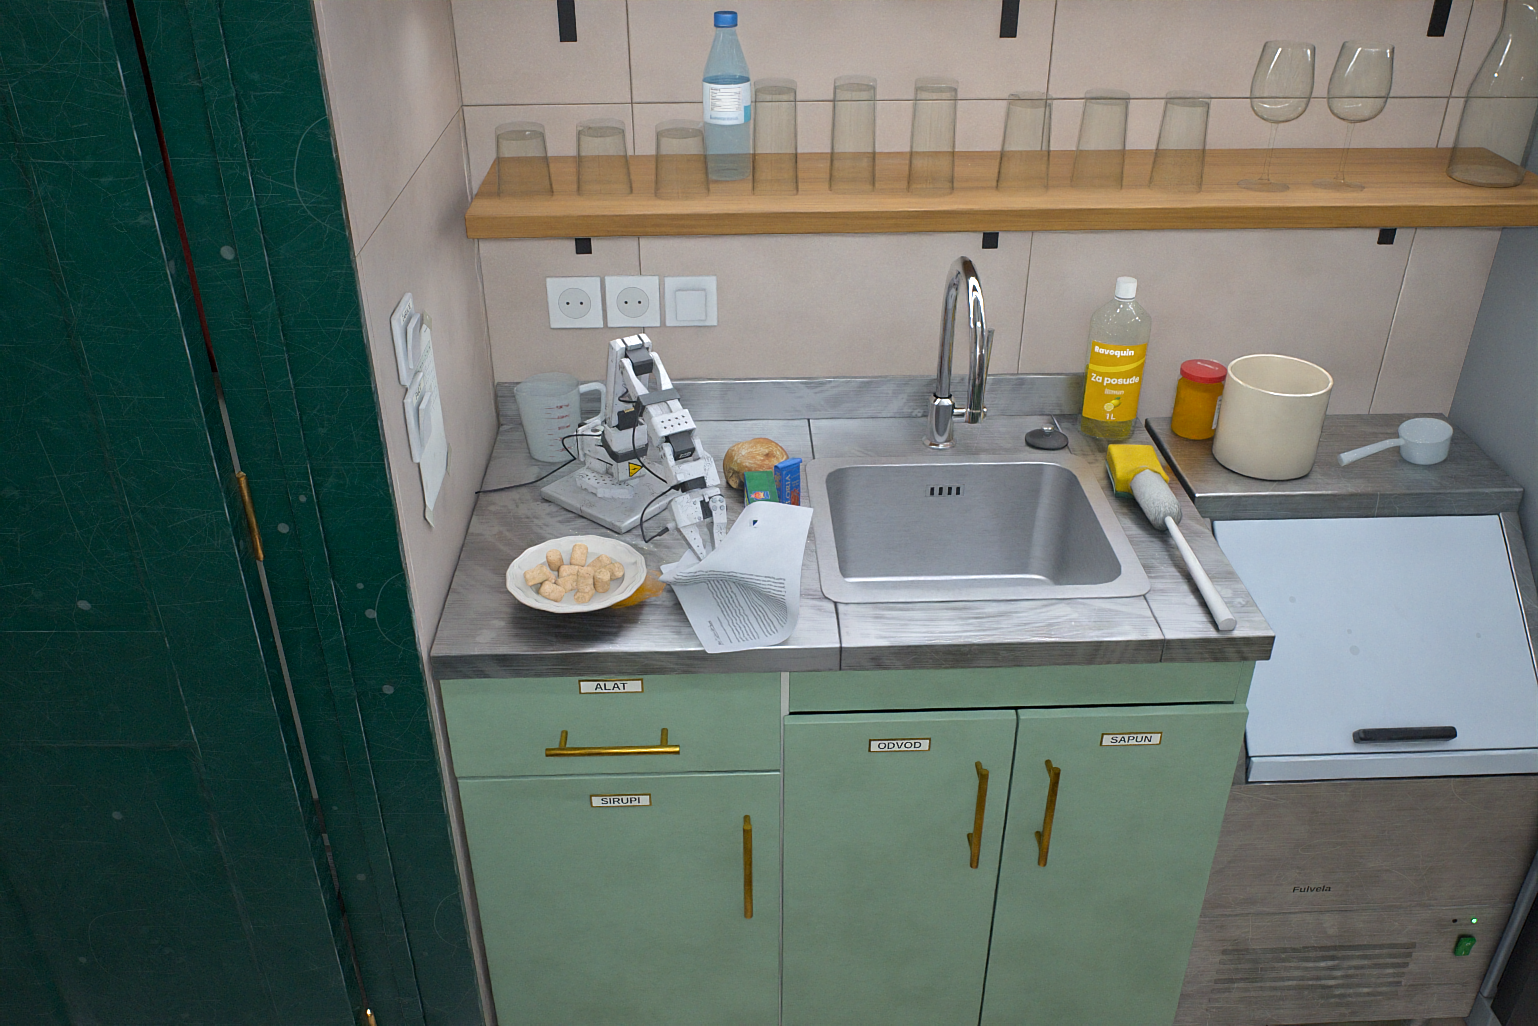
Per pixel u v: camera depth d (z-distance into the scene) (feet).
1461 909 6.419
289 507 4.672
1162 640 5.258
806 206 5.546
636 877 5.918
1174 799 5.781
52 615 4.752
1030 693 5.521
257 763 5.077
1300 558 6.246
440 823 5.471
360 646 4.994
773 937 6.148
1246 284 6.725
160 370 4.221
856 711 7.983
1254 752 5.920
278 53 3.878
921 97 6.186
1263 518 6.332
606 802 5.673
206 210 4.112
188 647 4.791
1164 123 6.288
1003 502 6.621
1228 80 6.188
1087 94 6.202
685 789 5.656
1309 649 6.091
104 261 4.032
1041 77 6.156
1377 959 6.586
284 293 4.262
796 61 6.083
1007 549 6.754
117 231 3.983
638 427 5.968
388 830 5.483
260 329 4.299
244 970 5.720
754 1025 6.468
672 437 5.469
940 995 6.398
